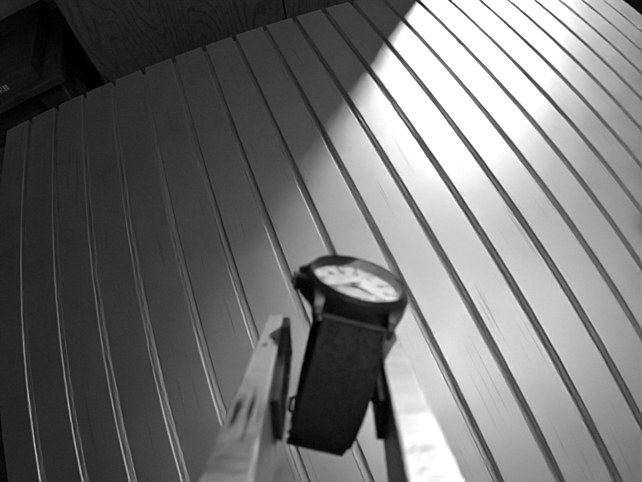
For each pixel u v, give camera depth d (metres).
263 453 0.071
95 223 0.530
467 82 0.592
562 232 0.466
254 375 0.086
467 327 0.426
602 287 0.430
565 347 0.404
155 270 0.489
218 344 0.441
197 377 0.426
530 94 0.574
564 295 0.431
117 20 0.663
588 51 0.617
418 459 0.063
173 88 0.640
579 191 0.490
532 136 0.536
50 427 0.407
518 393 0.395
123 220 0.528
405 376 0.084
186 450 0.391
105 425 0.406
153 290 0.477
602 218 0.470
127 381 0.428
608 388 0.378
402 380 0.083
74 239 0.521
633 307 0.414
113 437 0.400
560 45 0.628
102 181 0.563
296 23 0.712
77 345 0.451
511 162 0.519
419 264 0.464
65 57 0.778
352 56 0.637
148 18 0.687
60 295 0.494
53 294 0.485
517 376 0.397
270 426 0.081
